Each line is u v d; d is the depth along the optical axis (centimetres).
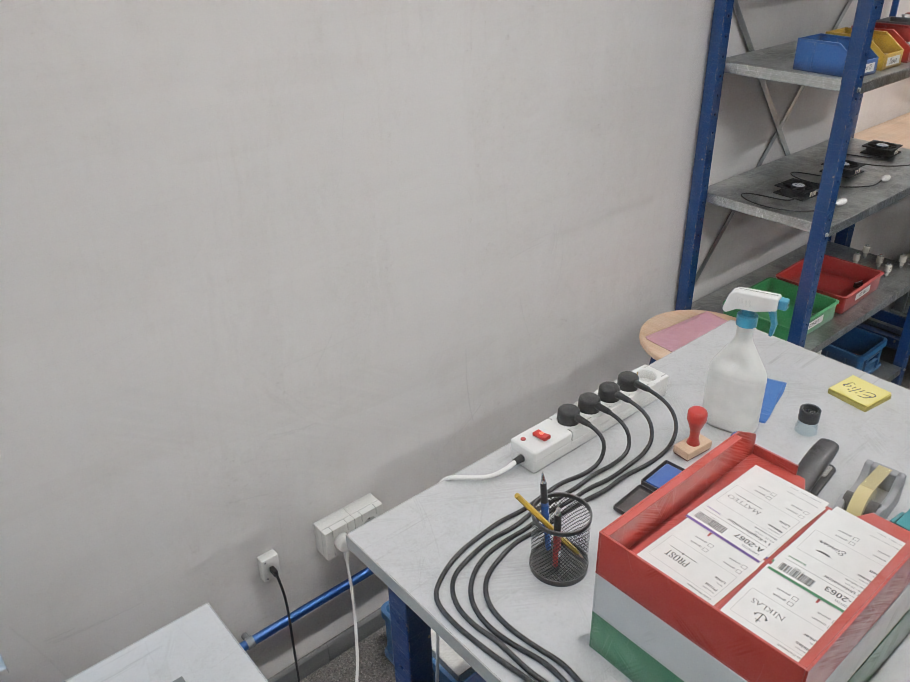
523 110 176.4
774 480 107.5
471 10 157.4
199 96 128.5
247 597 175.1
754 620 87.3
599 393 140.8
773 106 243.0
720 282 262.8
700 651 84.9
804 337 219.4
